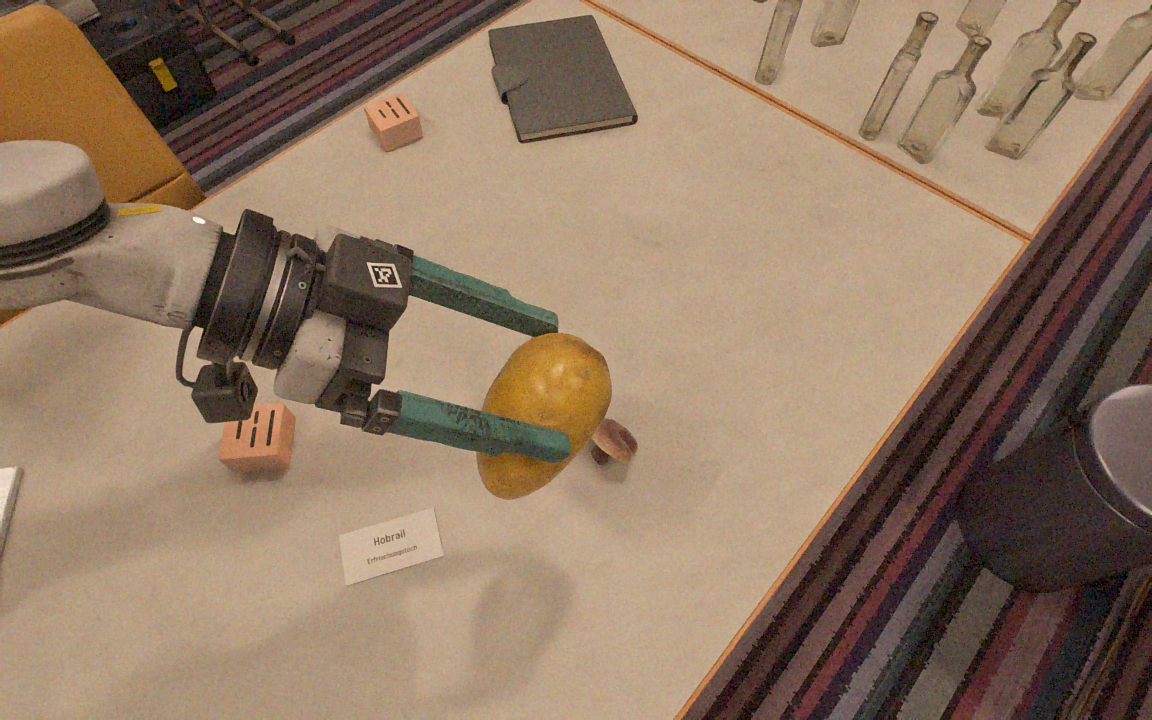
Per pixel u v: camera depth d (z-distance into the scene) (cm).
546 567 56.6
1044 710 116.3
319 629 54.1
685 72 90.2
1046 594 126.3
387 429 30.5
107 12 180.4
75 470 61.0
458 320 69.5
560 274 72.6
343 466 61.2
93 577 56.1
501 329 68.9
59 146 26.1
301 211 77.2
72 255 24.9
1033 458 113.4
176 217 27.1
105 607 54.9
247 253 26.8
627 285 71.8
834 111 86.2
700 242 74.9
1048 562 115.3
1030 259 167.7
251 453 58.0
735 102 87.1
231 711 51.1
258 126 192.4
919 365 66.8
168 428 63.2
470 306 37.4
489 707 51.2
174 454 61.8
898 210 77.4
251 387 35.5
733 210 77.4
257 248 27.1
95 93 67.0
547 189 79.1
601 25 95.5
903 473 138.6
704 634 53.9
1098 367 151.7
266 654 53.1
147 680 52.1
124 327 69.0
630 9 97.5
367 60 207.8
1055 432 110.5
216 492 60.0
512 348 67.8
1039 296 161.8
